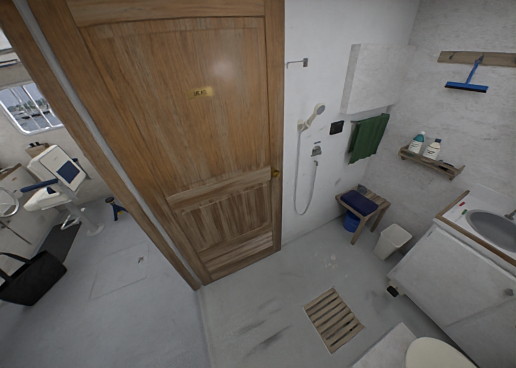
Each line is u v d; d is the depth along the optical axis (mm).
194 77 637
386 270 1471
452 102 952
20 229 1824
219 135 807
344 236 1799
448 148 1044
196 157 819
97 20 445
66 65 467
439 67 950
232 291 1449
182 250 1122
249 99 773
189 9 520
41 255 1538
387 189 1541
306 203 1546
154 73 578
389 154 1424
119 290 1505
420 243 1020
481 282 757
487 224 891
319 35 786
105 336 1217
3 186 1705
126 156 681
